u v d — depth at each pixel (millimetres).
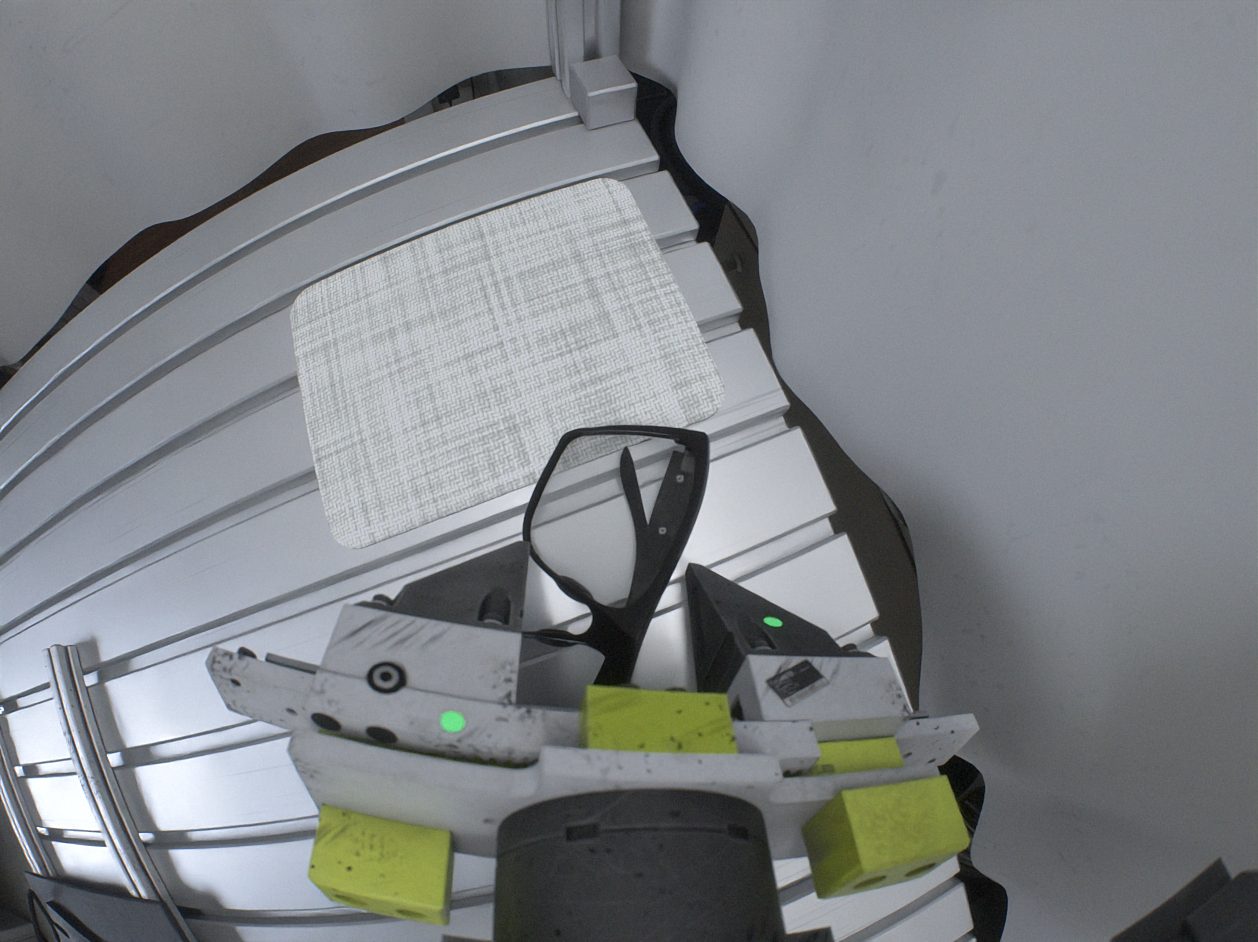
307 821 193
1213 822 57
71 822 155
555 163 262
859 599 219
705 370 236
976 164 97
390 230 249
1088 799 117
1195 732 70
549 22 241
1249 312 56
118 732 180
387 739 98
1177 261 66
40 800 152
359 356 231
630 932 67
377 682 103
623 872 77
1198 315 68
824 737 125
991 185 98
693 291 247
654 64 268
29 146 126
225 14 155
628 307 242
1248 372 61
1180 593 86
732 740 100
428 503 218
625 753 94
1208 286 63
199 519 212
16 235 159
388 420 225
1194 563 82
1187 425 82
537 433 227
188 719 188
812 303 191
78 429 223
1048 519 138
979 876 752
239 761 186
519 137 273
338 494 217
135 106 158
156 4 116
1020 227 98
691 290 247
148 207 232
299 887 173
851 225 151
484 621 131
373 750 91
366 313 236
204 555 208
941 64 90
